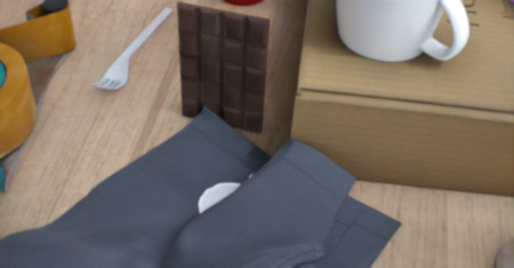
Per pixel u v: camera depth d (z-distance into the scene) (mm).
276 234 478
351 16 492
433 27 496
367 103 479
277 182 492
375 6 470
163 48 647
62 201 514
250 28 491
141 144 559
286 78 623
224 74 533
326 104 481
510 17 562
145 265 470
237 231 478
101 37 656
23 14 680
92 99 594
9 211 505
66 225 493
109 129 569
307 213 489
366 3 472
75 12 684
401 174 526
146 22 675
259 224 480
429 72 505
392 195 530
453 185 529
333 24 542
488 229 509
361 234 500
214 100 556
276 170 495
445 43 531
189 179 531
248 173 538
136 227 497
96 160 544
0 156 534
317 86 489
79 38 654
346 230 498
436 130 486
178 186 525
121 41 653
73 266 447
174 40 656
